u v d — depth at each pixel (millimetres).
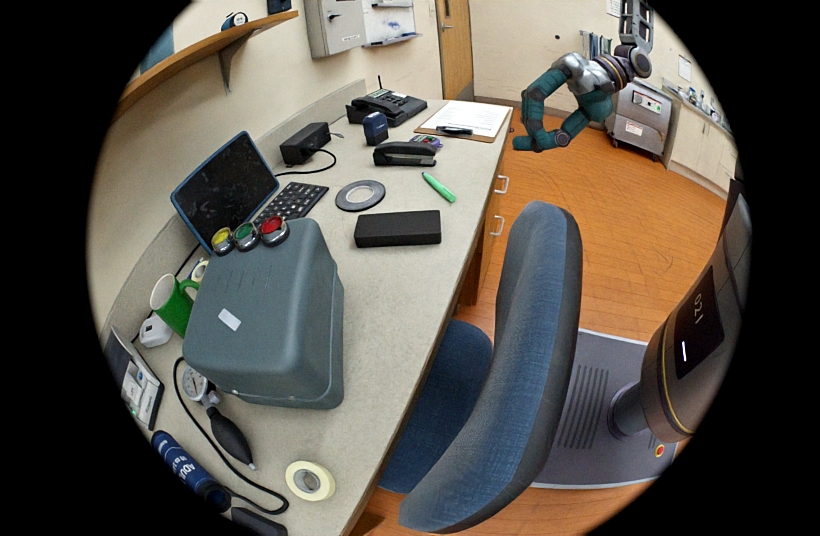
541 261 249
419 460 450
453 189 564
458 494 122
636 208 1591
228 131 557
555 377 168
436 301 389
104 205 237
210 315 228
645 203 1625
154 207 394
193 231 428
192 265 480
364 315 381
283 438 254
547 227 277
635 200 1654
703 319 230
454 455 174
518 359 189
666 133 1766
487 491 117
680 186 1789
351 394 302
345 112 979
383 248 466
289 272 263
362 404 293
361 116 841
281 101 697
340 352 326
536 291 227
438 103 960
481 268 967
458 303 1124
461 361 609
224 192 497
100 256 237
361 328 367
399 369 323
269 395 240
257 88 592
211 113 482
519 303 242
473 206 522
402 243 462
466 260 436
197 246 517
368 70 1058
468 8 2129
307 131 724
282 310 231
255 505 159
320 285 297
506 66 2594
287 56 640
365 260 451
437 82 1843
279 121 720
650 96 1624
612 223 1505
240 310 232
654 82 1780
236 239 281
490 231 1015
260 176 583
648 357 397
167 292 342
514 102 2879
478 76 2813
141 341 306
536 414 151
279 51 601
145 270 373
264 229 291
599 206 1626
